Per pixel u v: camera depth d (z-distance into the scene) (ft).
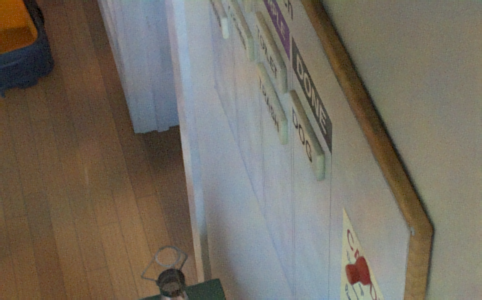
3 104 10.425
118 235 9.380
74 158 9.968
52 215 9.524
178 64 5.603
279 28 3.118
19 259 9.208
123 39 9.365
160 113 10.015
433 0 2.003
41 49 10.403
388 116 2.435
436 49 2.044
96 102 10.446
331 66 2.659
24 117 10.312
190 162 6.086
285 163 3.472
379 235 2.555
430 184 2.254
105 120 10.288
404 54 2.232
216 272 6.542
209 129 5.422
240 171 4.736
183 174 9.825
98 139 10.126
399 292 2.495
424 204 2.322
